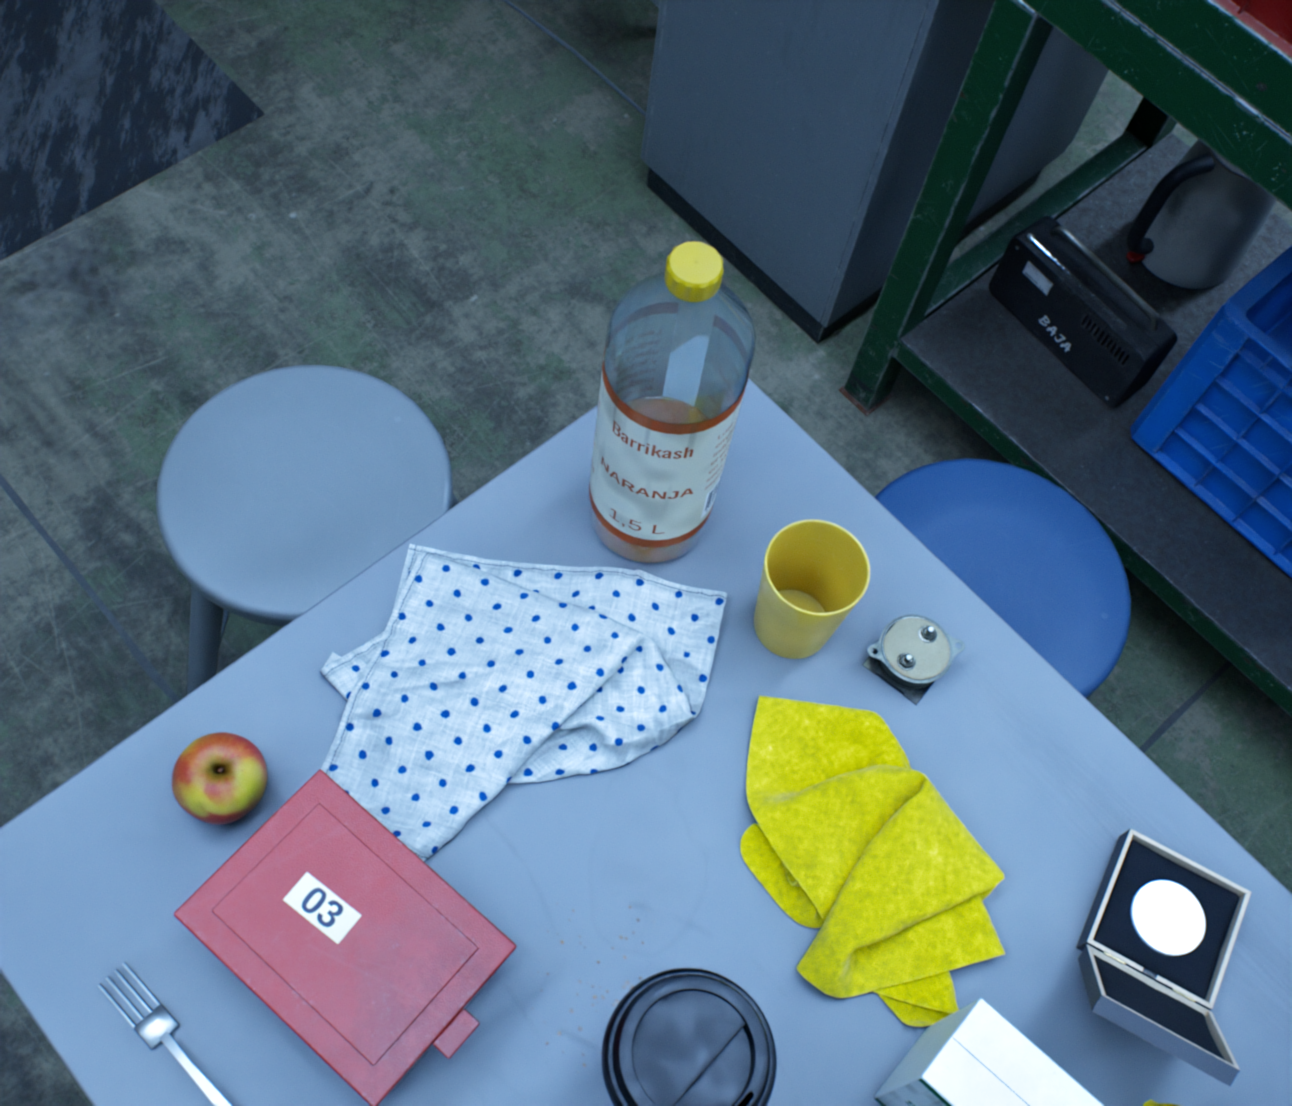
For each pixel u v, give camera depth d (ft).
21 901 3.056
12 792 5.575
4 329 6.527
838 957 3.060
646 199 7.190
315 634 3.390
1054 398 6.114
